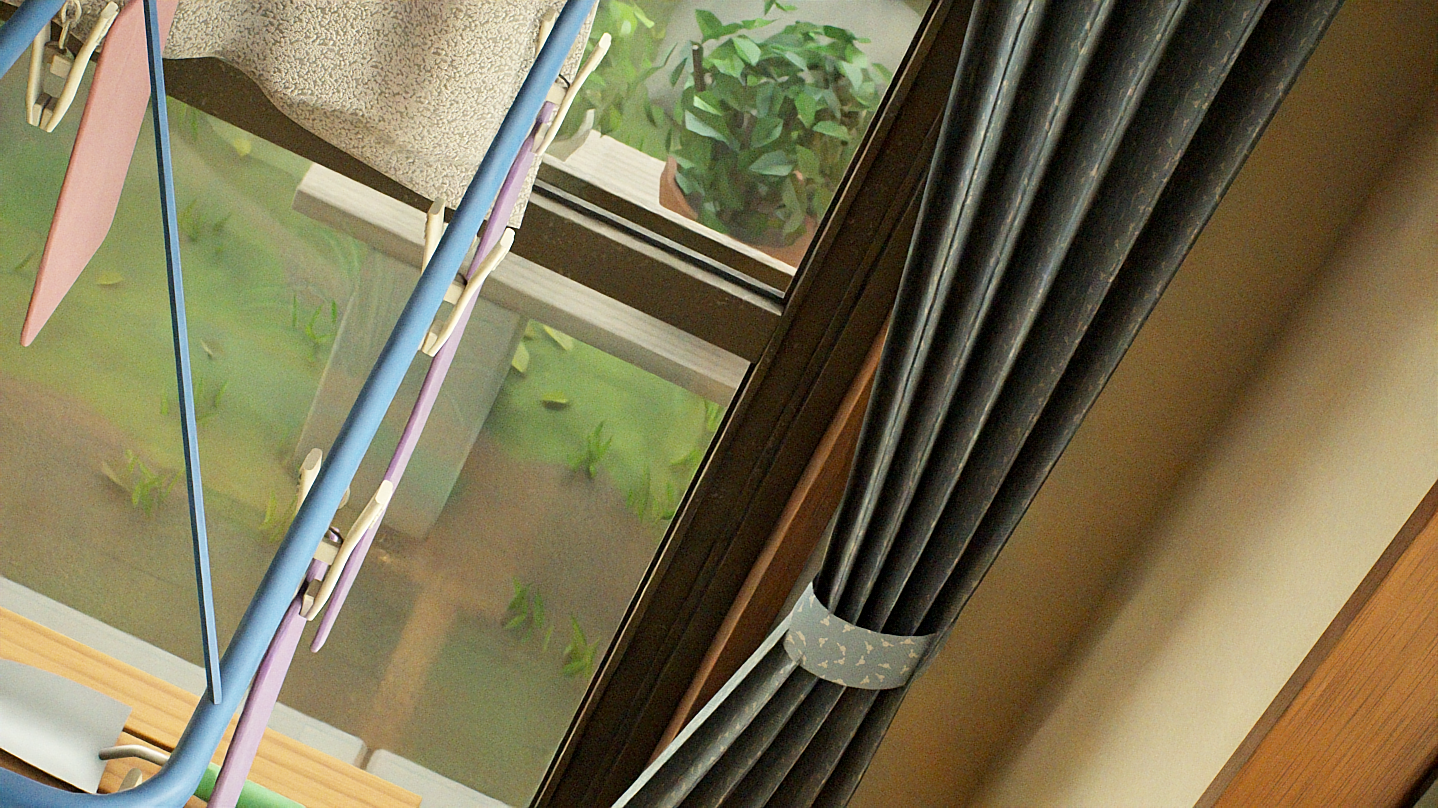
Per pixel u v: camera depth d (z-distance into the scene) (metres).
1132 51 1.386
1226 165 1.402
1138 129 1.460
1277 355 1.549
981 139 1.421
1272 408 1.508
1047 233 1.473
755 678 1.733
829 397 1.750
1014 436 1.543
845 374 1.736
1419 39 1.444
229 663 0.743
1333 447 1.356
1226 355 1.591
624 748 1.981
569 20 1.042
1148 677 1.518
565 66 1.318
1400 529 1.169
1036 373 1.532
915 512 1.637
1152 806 1.393
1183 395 1.615
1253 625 1.358
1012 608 1.742
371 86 1.308
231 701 0.736
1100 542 1.695
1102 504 1.677
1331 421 1.380
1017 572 1.724
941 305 1.513
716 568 1.875
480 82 1.287
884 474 1.587
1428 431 1.217
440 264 0.905
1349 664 1.194
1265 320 1.571
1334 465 1.340
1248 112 1.394
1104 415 1.636
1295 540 1.350
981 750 1.822
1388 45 1.450
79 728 1.852
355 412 0.837
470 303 1.205
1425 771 1.221
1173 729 1.419
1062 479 1.672
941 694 1.800
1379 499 1.244
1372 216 1.475
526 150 1.114
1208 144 1.441
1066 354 1.489
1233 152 1.398
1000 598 1.739
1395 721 1.207
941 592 1.667
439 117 1.301
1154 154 1.424
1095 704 1.612
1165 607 1.550
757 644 1.798
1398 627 1.175
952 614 1.622
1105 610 1.695
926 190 1.477
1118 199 1.466
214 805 0.915
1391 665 1.189
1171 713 1.437
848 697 1.730
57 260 1.174
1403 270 1.369
